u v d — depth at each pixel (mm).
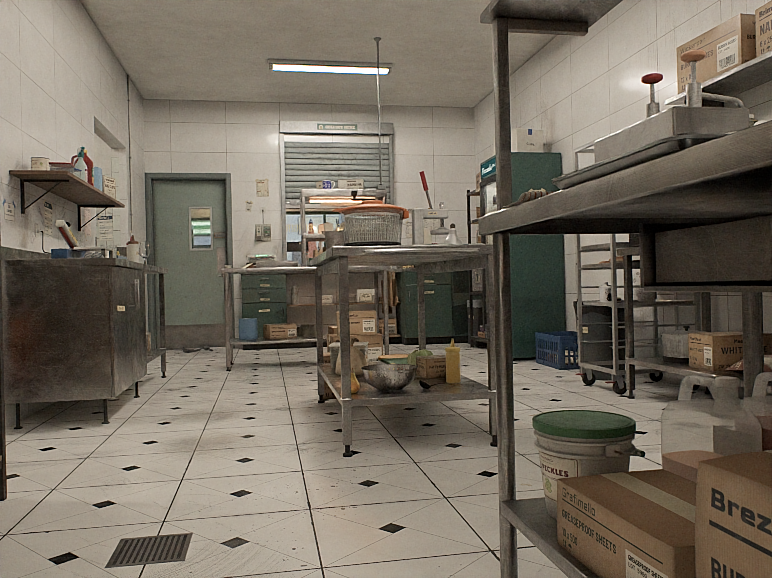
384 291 5994
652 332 4697
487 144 8034
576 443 1233
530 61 6698
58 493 2334
